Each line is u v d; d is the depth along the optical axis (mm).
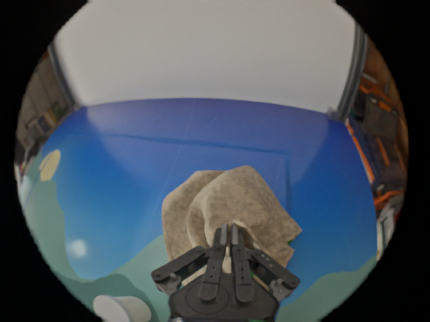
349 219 230
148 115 541
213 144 411
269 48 380
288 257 204
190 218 247
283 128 433
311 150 369
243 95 535
